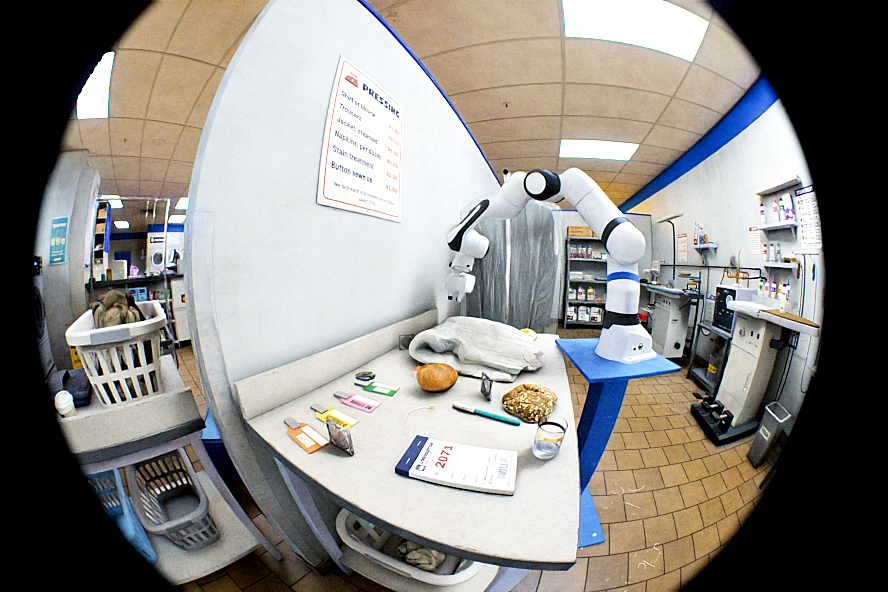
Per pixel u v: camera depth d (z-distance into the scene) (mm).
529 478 253
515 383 554
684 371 1657
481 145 3131
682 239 2288
